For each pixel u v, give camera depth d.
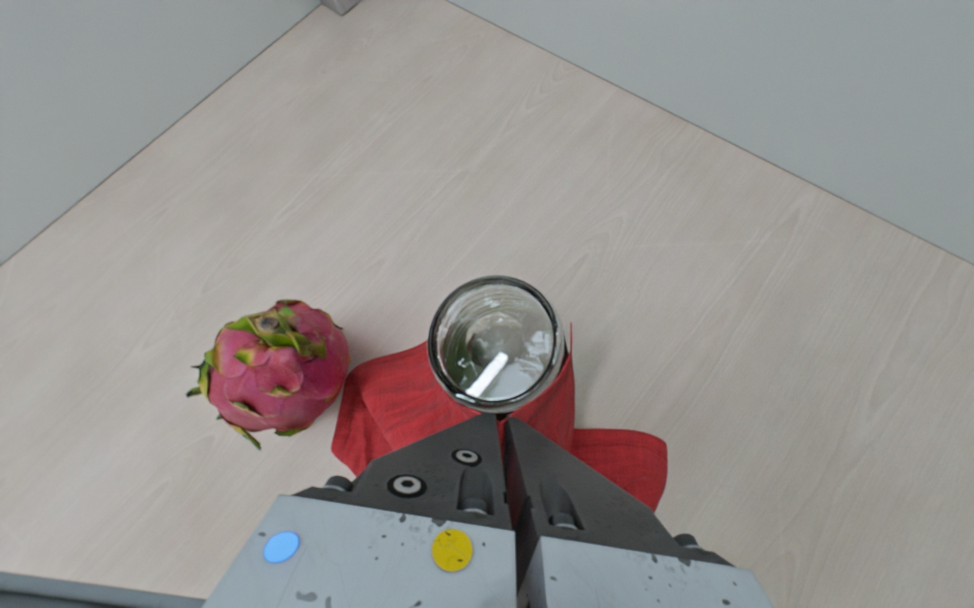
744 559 0.197
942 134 0.195
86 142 0.313
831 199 0.258
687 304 0.245
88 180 0.329
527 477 0.087
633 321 0.245
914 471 0.202
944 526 0.193
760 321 0.236
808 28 0.198
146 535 0.234
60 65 0.277
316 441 0.242
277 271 0.287
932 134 0.197
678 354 0.235
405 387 0.215
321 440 0.241
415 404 0.200
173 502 0.239
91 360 0.279
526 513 0.080
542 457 0.100
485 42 0.344
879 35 0.182
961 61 0.170
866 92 0.202
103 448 0.255
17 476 0.255
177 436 0.253
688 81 0.265
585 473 0.096
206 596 0.219
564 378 0.159
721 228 0.260
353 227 0.293
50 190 0.314
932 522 0.194
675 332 0.240
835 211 0.255
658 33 0.253
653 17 0.247
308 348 0.171
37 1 0.253
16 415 0.271
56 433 0.263
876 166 0.227
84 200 0.333
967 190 0.206
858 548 0.194
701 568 0.065
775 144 0.258
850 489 0.202
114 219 0.322
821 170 0.251
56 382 0.276
